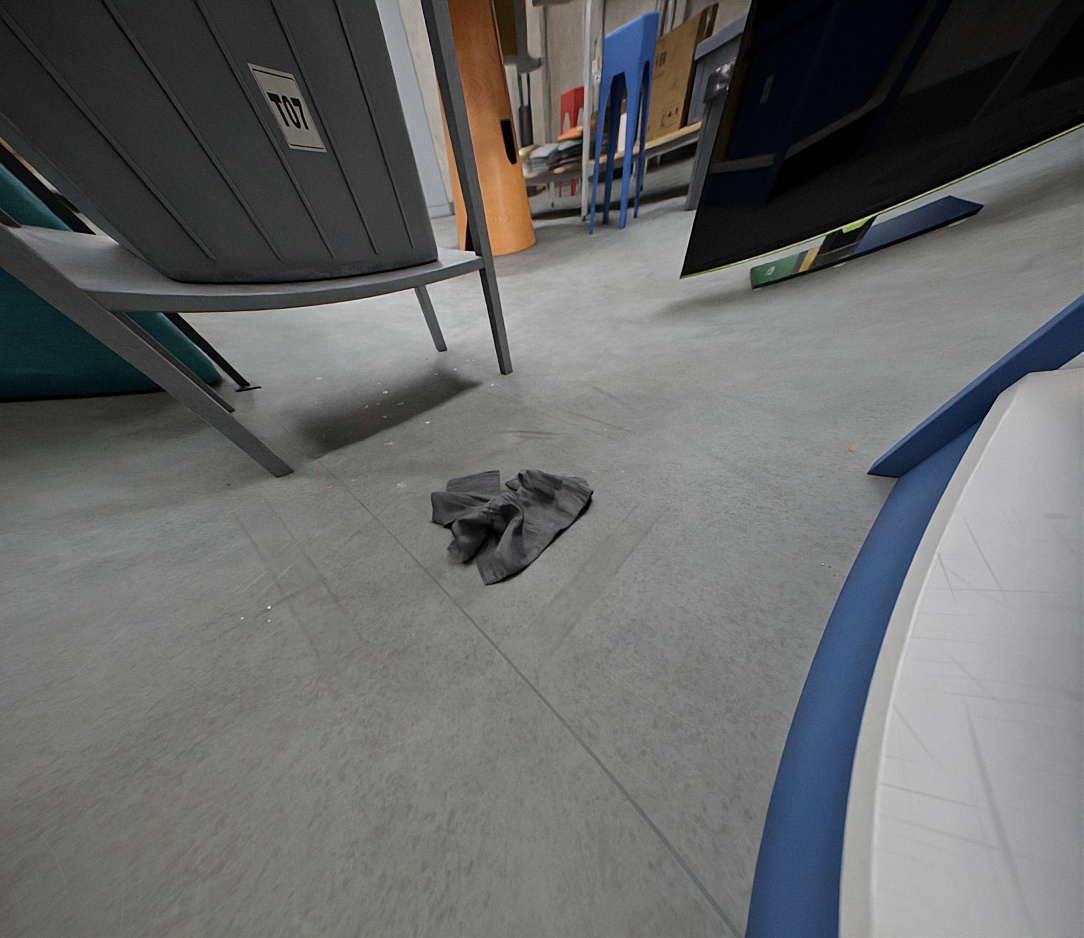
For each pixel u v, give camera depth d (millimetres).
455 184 2153
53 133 460
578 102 3680
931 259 822
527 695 298
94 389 844
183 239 515
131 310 479
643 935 204
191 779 298
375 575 430
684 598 348
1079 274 639
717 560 378
